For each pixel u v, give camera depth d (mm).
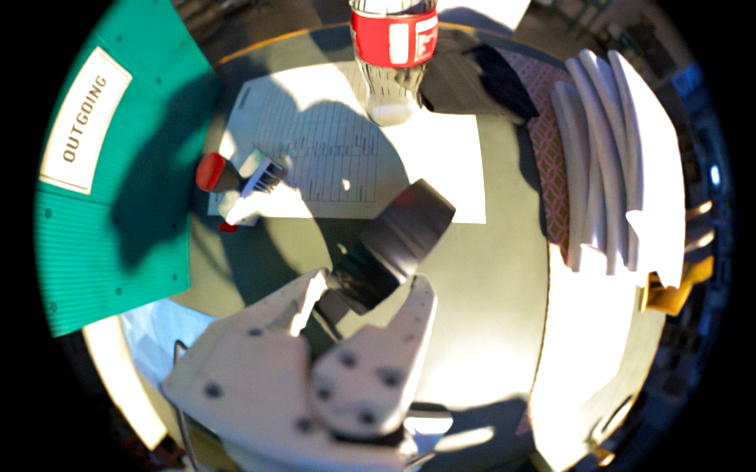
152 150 97
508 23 252
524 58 179
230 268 160
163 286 113
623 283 145
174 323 152
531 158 166
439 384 146
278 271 160
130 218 78
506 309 153
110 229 54
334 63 181
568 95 133
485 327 152
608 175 93
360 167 167
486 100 154
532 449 121
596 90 93
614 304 143
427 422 128
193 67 114
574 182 136
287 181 167
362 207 163
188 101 129
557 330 145
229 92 183
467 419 140
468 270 157
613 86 74
